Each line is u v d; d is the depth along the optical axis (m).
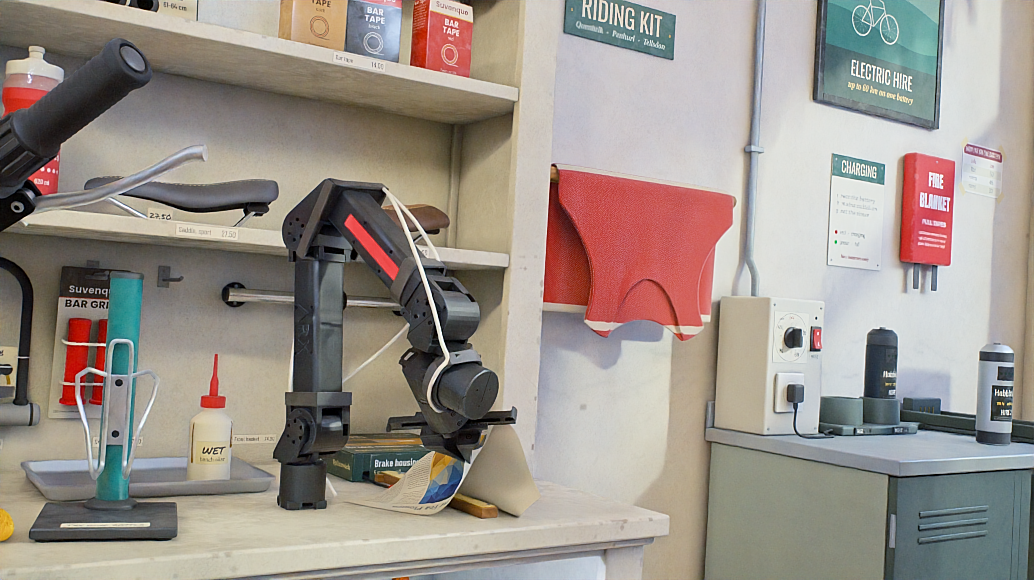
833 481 2.028
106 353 1.214
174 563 1.067
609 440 2.166
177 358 1.647
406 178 1.877
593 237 1.974
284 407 1.749
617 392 2.178
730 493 2.253
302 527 1.239
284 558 1.134
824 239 2.548
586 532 1.372
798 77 2.490
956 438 2.403
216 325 1.682
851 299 2.608
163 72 1.629
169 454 1.641
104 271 1.552
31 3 1.279
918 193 2.693
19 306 1.517
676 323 2.105
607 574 1.433
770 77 2.434
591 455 2.139
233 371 1.699
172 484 1.371
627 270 2.022
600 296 1.981
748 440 2.209
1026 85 3.055
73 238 1.558
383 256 1.274
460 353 1.201
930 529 1.968
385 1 1.610
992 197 2.956
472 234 1.878
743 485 2.223
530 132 1.699
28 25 1.386
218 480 1.405
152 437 1.626
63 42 1.470
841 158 2.577
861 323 2.631
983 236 2.935
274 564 1.128
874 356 2.436
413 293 1.273
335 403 1.349
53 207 0.728
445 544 1.250
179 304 1.649
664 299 2.088
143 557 1.054
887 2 2.658
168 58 1.531
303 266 1.359
